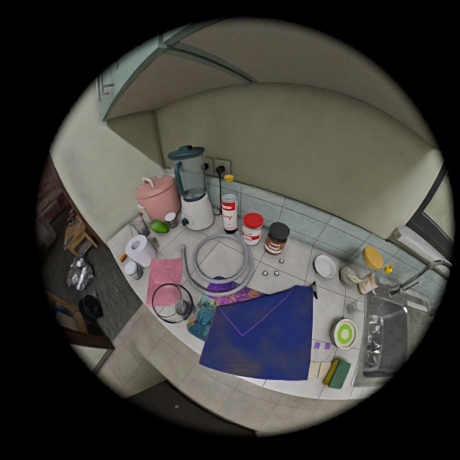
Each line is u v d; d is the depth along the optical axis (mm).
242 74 186
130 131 400
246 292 401
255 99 286
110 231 509
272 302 369
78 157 212
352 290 384
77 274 705
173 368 564
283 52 79
